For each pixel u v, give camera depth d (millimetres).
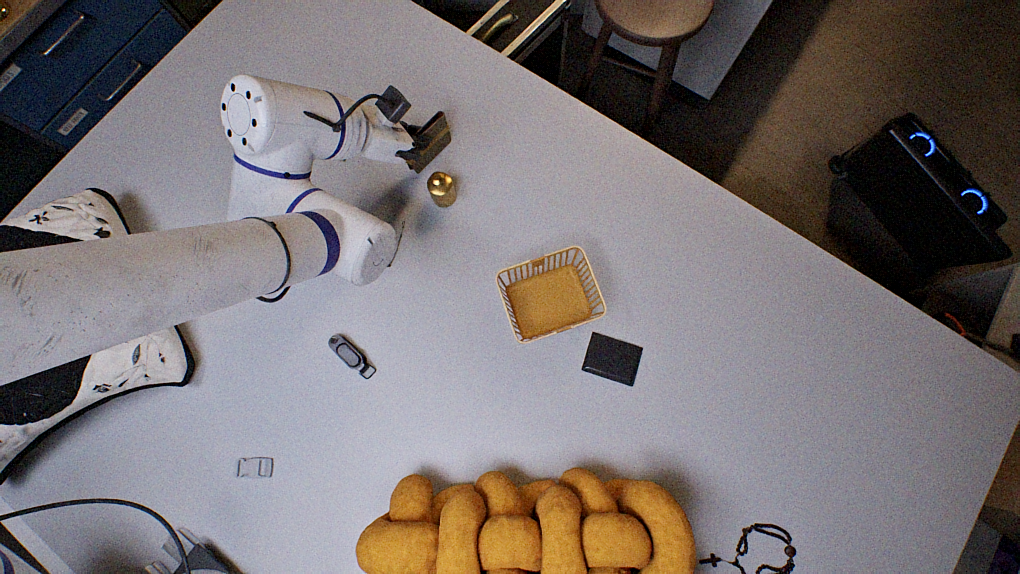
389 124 738
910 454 782
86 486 784
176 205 907
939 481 771
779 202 1823
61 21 1081
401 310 852
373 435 800
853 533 754
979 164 1855
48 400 687
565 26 1455
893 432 791
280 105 549
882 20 2026
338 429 803
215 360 834
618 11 1161
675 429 797
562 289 855
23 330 269
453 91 961
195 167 927
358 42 993
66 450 799
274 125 546
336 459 791
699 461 784
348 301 857
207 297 397
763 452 786
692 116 1918
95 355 704
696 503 768
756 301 849
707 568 745
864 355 823
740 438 792
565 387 816
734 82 1955
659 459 786
